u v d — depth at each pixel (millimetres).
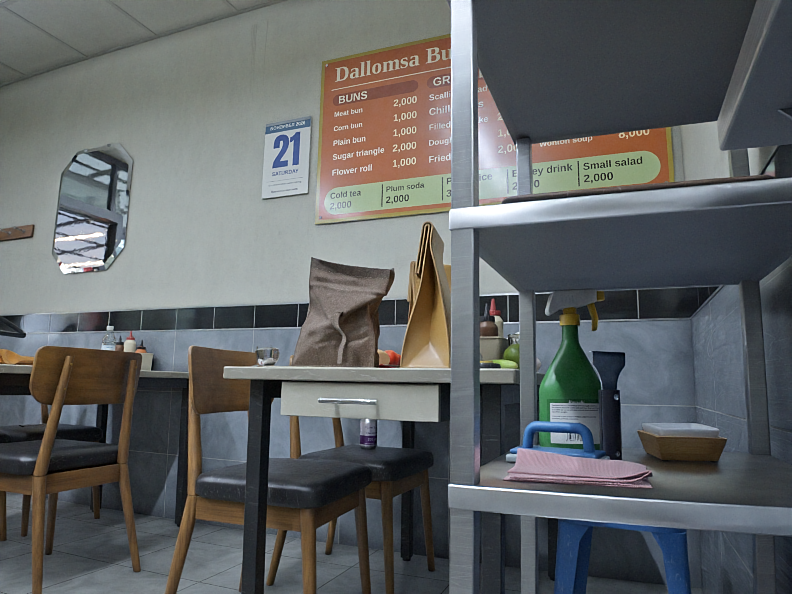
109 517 2811
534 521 1006
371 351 1359
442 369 1162
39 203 3577
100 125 3460
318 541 2507
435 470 2356
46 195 3561
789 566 863
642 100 957
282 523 1453
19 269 3560
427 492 2162
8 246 3637
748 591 1167
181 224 3085
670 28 757
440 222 2515
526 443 806
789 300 838
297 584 1960
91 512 2899
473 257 644
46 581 1884
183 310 2983
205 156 3091
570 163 2323
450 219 659
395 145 2641
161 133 3246
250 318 2814
